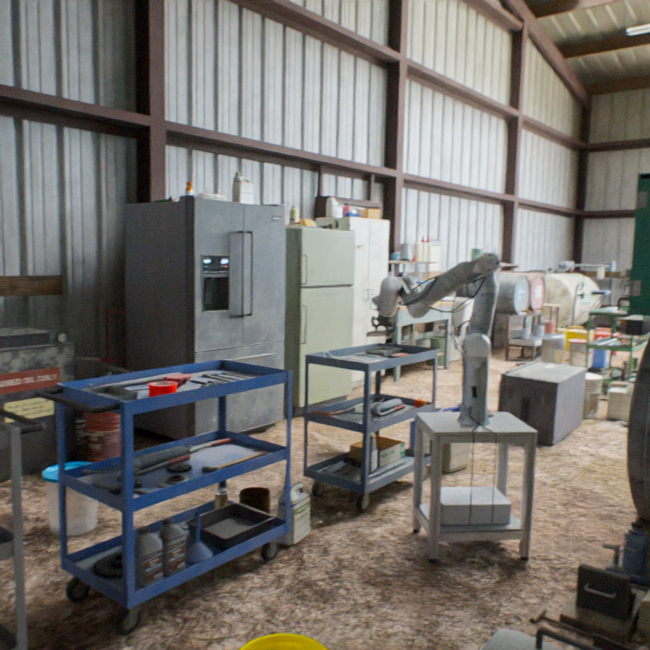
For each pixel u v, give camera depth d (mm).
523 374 4990
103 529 3217
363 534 3219
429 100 8763
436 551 2923
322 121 7054
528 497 2941
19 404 3888
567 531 3303
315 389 5592
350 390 6003
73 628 2365
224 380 2813
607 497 3794
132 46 5147
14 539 1921
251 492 3354
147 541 2398
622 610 2420
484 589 2704
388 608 2542
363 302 6790
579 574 2502
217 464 2770
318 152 7088
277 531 2866
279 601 2578
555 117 12467
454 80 8852
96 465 2632
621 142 12972
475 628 2416
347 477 3664
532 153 11726
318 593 2645
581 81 13322
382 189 8066
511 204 10913
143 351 4773
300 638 1156
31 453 3973
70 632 2339
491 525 2997
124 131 5146
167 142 5477
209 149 5840
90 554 2645
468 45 9501
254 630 2375
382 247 6982
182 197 4361
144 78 5226
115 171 5125
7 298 4538
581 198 13727
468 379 2993
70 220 4862
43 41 4583
